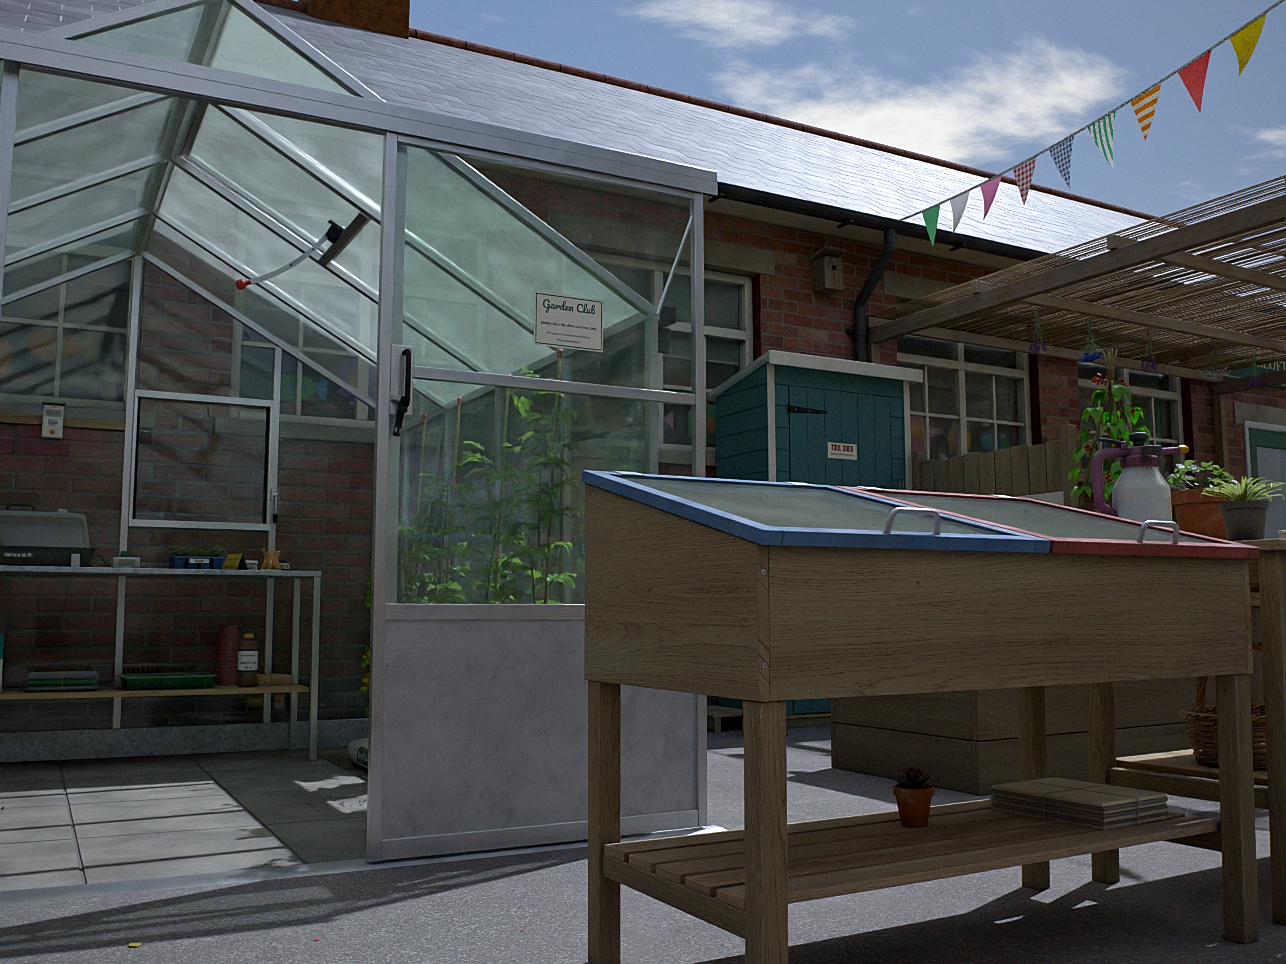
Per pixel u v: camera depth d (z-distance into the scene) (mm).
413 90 6447
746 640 1615
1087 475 4875
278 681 4789
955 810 2302
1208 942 2075
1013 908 2347
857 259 7199
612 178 3271
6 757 4486
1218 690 2135
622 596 1952
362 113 2914
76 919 2241
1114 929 2177
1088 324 6738
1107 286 6421
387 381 2891
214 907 2355
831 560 1662
